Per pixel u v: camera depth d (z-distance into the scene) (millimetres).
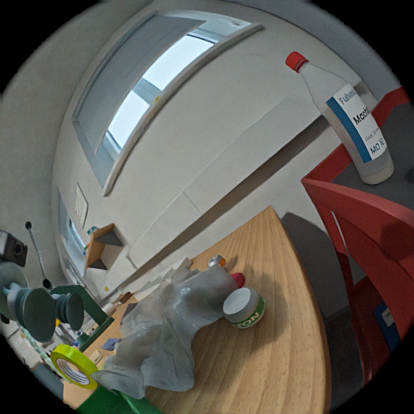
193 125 398
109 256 815
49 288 252
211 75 319
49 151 769
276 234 190
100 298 1257
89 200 719
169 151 451
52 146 768
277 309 84
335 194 113
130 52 376
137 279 765
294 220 384
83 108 605
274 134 295
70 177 773
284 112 265
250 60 259
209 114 371
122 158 504
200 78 333
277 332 65
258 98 308
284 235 170
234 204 435
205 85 339
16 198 565
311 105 228
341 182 163
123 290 923
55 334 1410
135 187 546
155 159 477
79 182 724
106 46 327
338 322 362
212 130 386
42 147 647
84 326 865
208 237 501
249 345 69
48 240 1571
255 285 132
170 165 465
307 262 402
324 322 305
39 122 433
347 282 217
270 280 121
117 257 772
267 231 222
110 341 197
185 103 380
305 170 331
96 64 403
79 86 505
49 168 905
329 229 215
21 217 742
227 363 63
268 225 239
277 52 211
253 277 147
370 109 142
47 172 907
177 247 563
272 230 211
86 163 640
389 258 51
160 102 384
